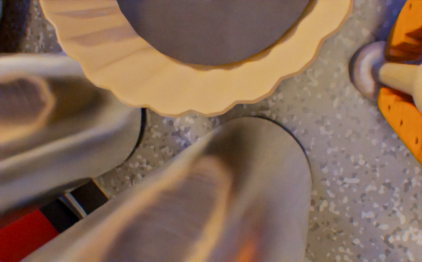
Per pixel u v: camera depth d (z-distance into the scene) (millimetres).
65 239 61
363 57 138
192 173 92
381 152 165
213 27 157
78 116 142
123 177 208
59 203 206
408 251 167
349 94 166
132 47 161
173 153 197
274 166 120
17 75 123
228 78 148
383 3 156
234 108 183
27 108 119
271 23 148
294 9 144
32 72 130
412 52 120
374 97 139
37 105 123
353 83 158
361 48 150
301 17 150
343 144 170
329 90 168
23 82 123
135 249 57
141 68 151
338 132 170
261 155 121
